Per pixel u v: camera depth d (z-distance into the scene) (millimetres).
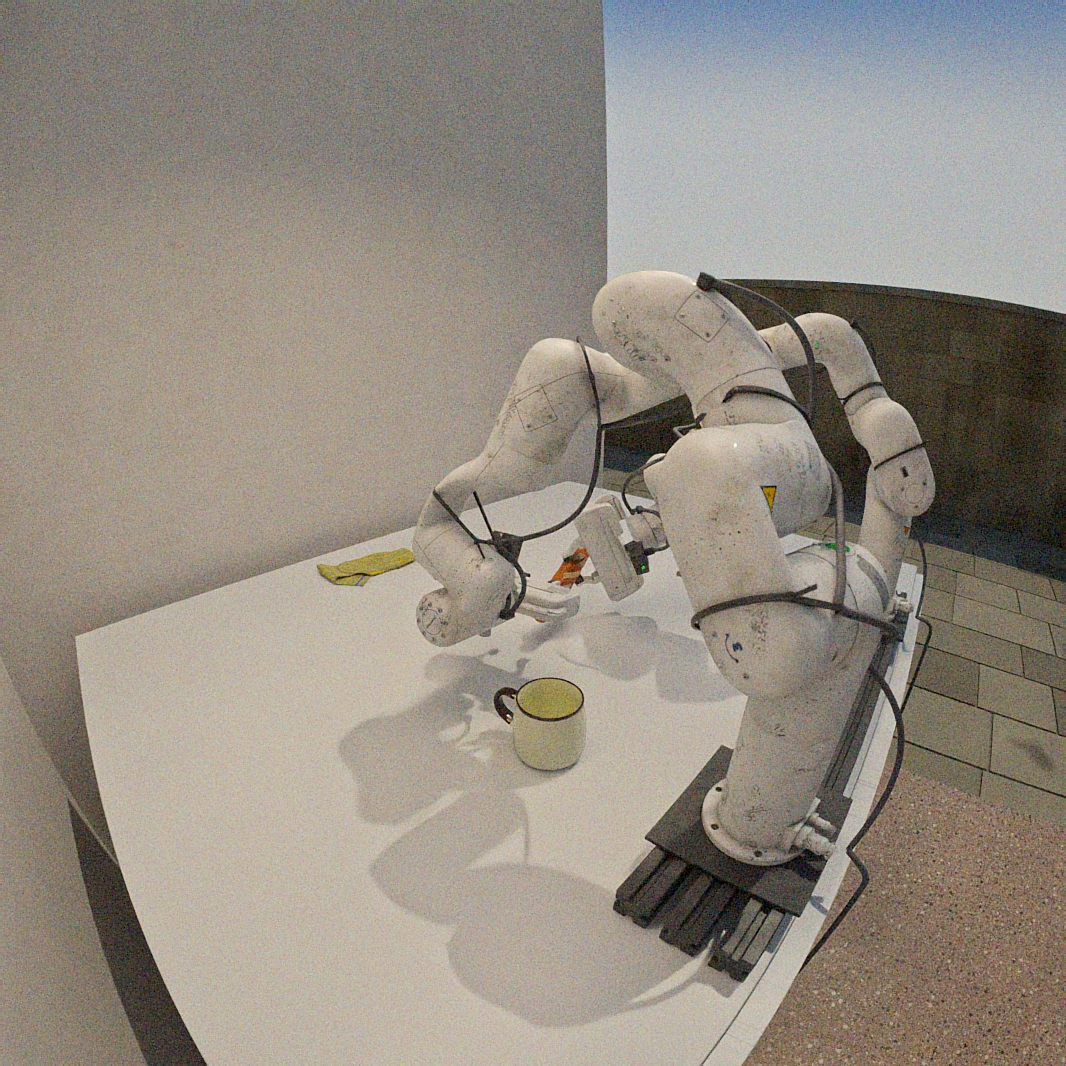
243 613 991
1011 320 3415
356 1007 321
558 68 1464
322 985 336
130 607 1004
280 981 331
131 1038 414
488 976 365
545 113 1494
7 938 293
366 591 1104
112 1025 392
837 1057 661
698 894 407
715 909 388
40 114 525
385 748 657
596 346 1995
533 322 1725
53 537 838
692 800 515
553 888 461
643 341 429
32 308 688
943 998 703
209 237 932
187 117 778
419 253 1343
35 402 750
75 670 912
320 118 1005
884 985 806
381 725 701
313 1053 269
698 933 366
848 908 401
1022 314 3308
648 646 902
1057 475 3434
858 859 395
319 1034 288
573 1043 300
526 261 1630
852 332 728
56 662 873
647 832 527
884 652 769
